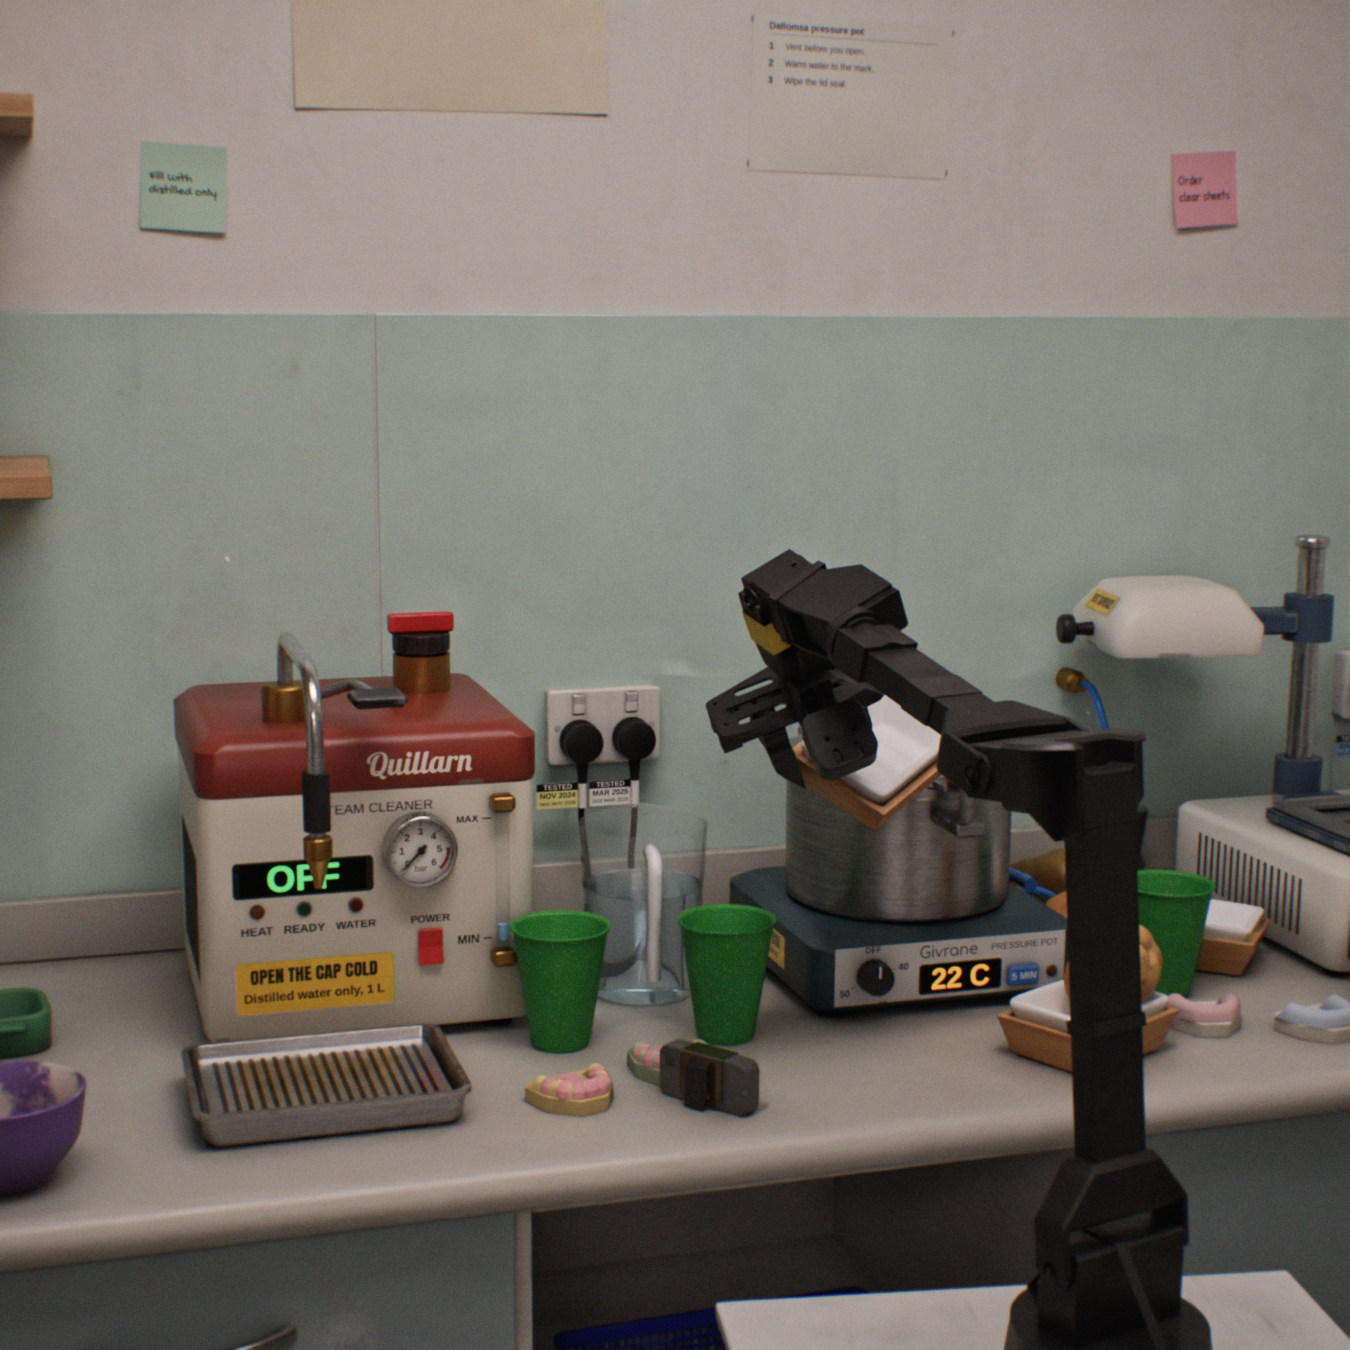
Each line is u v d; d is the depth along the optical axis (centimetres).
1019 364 218.5
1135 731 130.0
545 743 210.9
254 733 171.3
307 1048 171.0
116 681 197.8
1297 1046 178.8
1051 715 136.7
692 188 205.7
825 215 210.1
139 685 198.5
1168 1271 130.9
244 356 195.7
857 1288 198.5
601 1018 184.6
